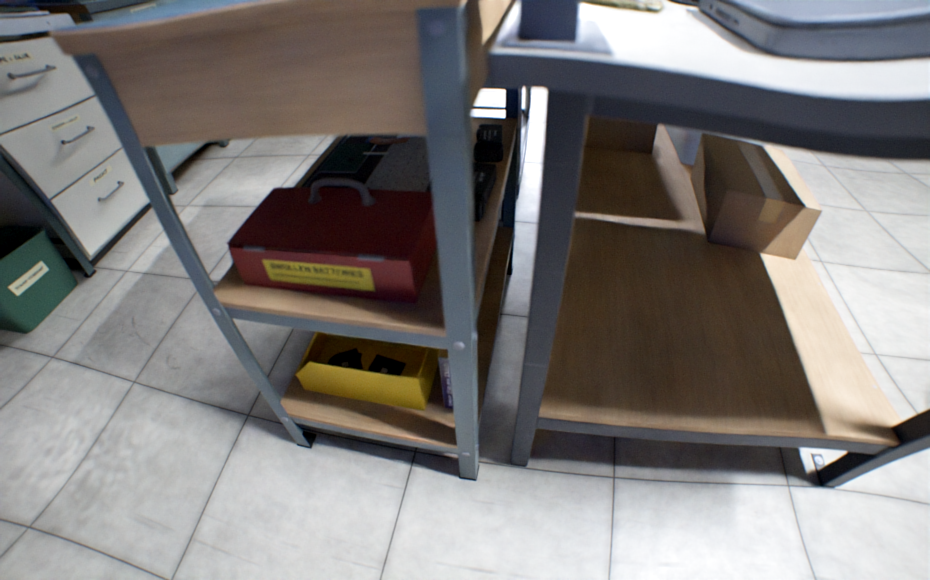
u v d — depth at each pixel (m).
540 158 1.672
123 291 1.268
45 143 1.095
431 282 0.567
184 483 0.815
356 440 0.891
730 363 0.712
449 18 0.265
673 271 0.885
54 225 1.173
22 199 1.155
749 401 0.653
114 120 0.369
